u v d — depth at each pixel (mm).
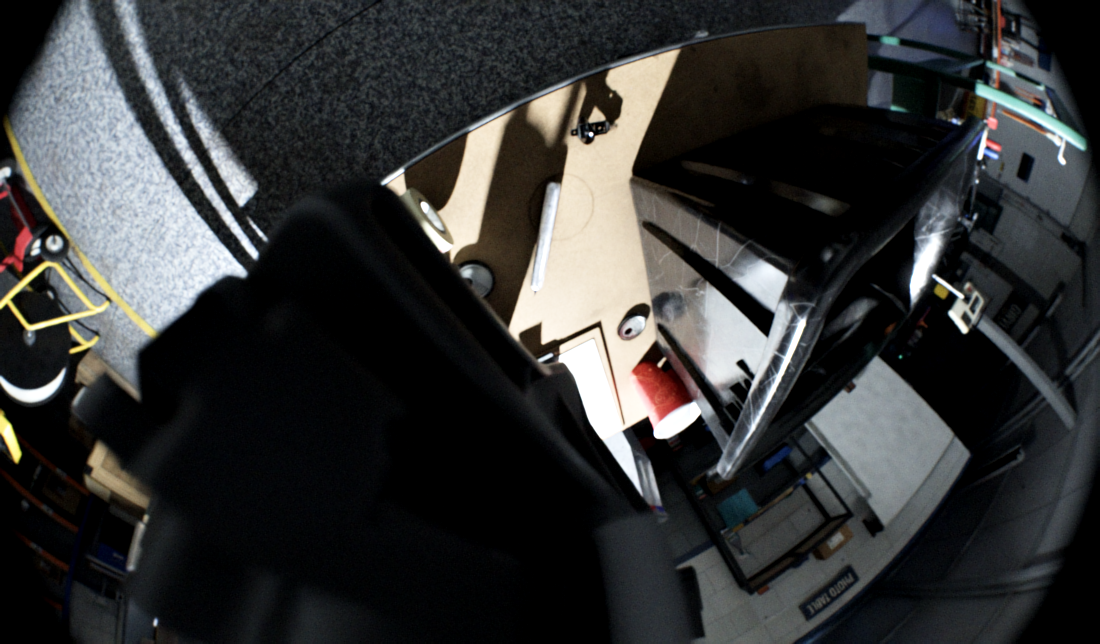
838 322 335
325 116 635
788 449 1889
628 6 660
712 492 2154
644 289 364
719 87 227
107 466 470
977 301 560
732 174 178
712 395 278
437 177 218
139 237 511
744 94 236
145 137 371
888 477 1393
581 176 253
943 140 85
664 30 729
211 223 643
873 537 1282
